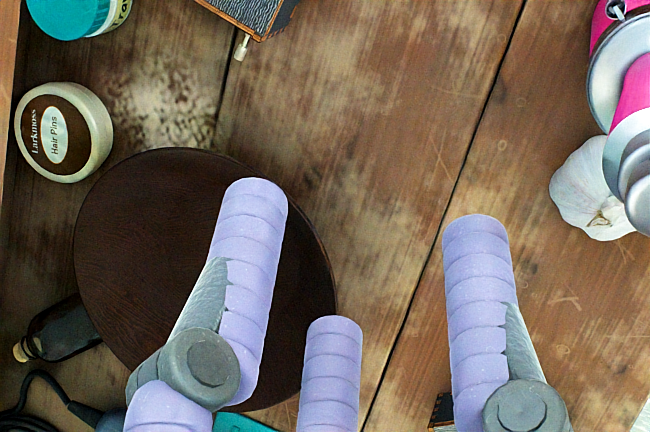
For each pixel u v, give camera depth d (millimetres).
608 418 490
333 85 471
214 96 499
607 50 279
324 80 472
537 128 441
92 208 505
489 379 140
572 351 482
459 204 472
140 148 530
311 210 505
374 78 461
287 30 468
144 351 543
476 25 432
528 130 443
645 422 1408
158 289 554
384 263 502
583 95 427
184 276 553
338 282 517
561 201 415
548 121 438
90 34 482
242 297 145
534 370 141
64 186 562
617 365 475
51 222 578
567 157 441
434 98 454
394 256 498
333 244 509
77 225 506
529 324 484
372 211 492
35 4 471
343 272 514
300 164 496
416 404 531
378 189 485
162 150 465
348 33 457
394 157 474
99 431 595
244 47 460
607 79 282
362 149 479
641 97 177
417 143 467
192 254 544
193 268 548
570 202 411
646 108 160
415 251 492
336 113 476
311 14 460
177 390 126
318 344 192
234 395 131
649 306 456
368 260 505
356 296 517
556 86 430
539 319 481
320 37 463
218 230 159
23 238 592
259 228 158
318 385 184
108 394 621
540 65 429
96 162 520
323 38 463
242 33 478
